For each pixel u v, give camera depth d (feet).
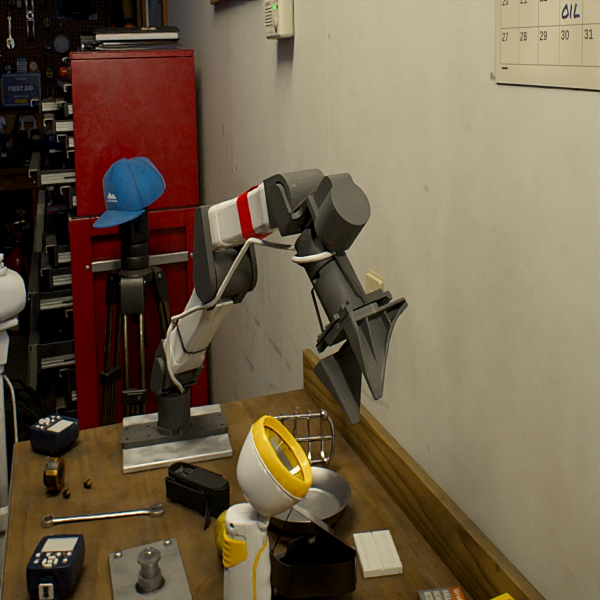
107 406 7.892
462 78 3.258
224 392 8.380
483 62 3.095
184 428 4.597
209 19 8.288
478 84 3.138
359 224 3.059
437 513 3.493
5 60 18.837
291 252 5.751
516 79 2.870
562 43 2.604
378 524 3.757
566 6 2.576
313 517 3.294
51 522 3.829
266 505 2.713
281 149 5.886
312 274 3.217
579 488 2.629
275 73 5.954
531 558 2.922
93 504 4.012
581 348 2.587
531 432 2.886
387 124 4.006
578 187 2.566
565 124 2.617
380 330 3.075
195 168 8.654
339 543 3.290
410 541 3.616
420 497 3.654
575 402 2.630
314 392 5.133
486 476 3.210
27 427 10.838
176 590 3.284
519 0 2.830
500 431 3.092
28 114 19.103
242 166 7.128
